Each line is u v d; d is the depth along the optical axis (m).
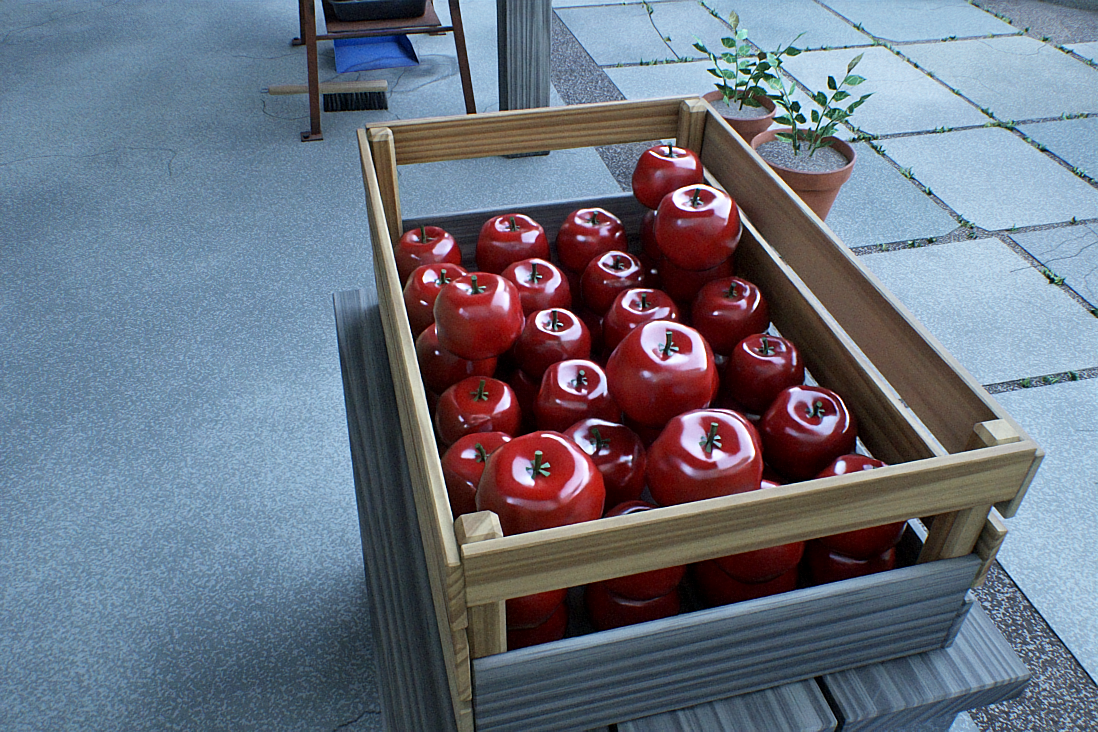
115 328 1.537
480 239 0.809
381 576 0.646
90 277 1.657
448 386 0.689
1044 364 1.491
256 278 1.662
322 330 1.541
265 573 1.140
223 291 1.628
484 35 2.696
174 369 1.453
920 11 2.924
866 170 2.033
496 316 0.620
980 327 1.570
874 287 0.612
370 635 1.072
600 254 0.795
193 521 1.205
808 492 0.456
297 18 2.791
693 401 0.572
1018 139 2.174
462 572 0.428
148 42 2.609
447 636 0.510
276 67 2.473
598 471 0.501
